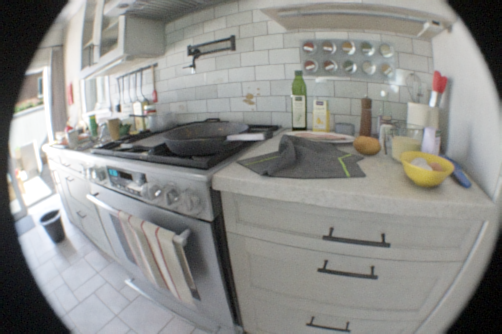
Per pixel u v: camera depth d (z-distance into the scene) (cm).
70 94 195.6
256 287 68.4
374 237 46.4
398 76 77.8
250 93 109.4
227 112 118.3
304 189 45.5
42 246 130.5
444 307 39.0
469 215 30.6
